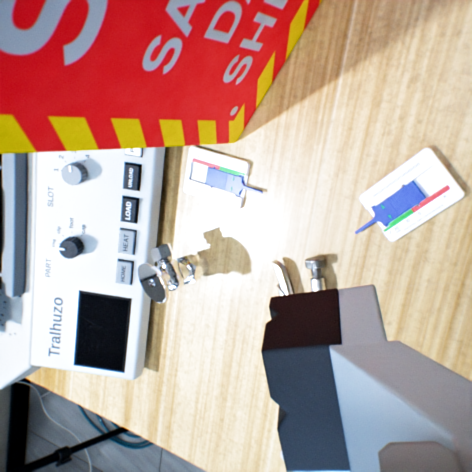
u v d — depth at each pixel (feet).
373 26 1.308
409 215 1.332
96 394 2.041
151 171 1.604
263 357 0.210
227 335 1.695
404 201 1.331
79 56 0.872
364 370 0.181
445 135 1.276
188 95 1.181
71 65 0.872
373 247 1.409
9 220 1.658
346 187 1.413
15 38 0.767
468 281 1.315
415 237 1.353
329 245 1.467
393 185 1.337
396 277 1.396
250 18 1.160
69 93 0.911
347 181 1.408
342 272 1.465
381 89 1.325
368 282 1.435
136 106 1.069
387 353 0.189
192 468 5.251
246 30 1.179
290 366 0.209
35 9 0.759
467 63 1.229
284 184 1.497
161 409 1.895
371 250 1.413
